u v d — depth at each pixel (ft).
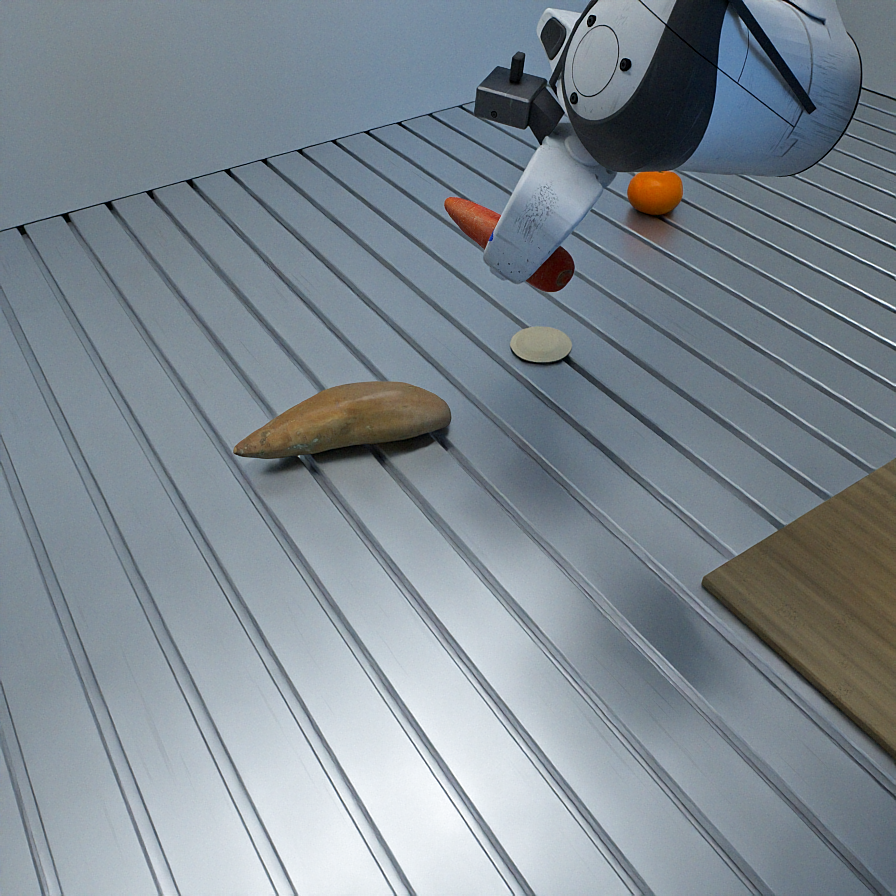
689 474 2.407
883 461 2.427
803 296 3.079
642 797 1.726
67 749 1.833
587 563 2.178
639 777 1.757
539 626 2.038
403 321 3.004
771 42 1.376
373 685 1.931
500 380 2.744
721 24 1.329
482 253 3.340
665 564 2.169
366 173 3.895
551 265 2.221
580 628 2.031
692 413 2.601
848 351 2.814
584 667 1.952
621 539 2.275
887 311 2.980
